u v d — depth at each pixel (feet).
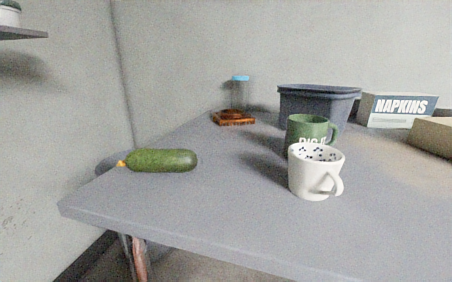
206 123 2.351
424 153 1.513
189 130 2.092
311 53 2.522
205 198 1.005
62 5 2.408
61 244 2.694
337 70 2.504
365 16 2.247
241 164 1.355
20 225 2.216
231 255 0.738
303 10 2.393
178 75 3.147
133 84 3.446
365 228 0.814
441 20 2.082
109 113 3.258
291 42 2.544
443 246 0.731
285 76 2.702
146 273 1.323
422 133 1.585
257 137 1.874
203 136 1.908
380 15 2.207
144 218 0.873
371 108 2.099
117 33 3.201
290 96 1.900
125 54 3.290
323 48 2.467
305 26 2.442
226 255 0.746
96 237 3.254
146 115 3.593
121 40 3.223
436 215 0.883
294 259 0.684
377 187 1.090
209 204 0.961
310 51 2.518
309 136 1.246
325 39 2.429
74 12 2.554
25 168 2.208
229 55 2.819
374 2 2.184
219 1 2.619
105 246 3.411
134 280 1.320
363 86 2.483
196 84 3.112
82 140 2.840
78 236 2.932
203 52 2.909
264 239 0.764
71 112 2.646
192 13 2.768
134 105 3.594
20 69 2.078
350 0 2.237
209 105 3.171
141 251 1.244
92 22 2.808
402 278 0.621
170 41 2.995
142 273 1.299
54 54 2.377
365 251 0.712
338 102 1.572
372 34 2.284
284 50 2.598
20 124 2.124
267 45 2.635
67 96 2.574
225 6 2.619
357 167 1.307
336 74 2.522
